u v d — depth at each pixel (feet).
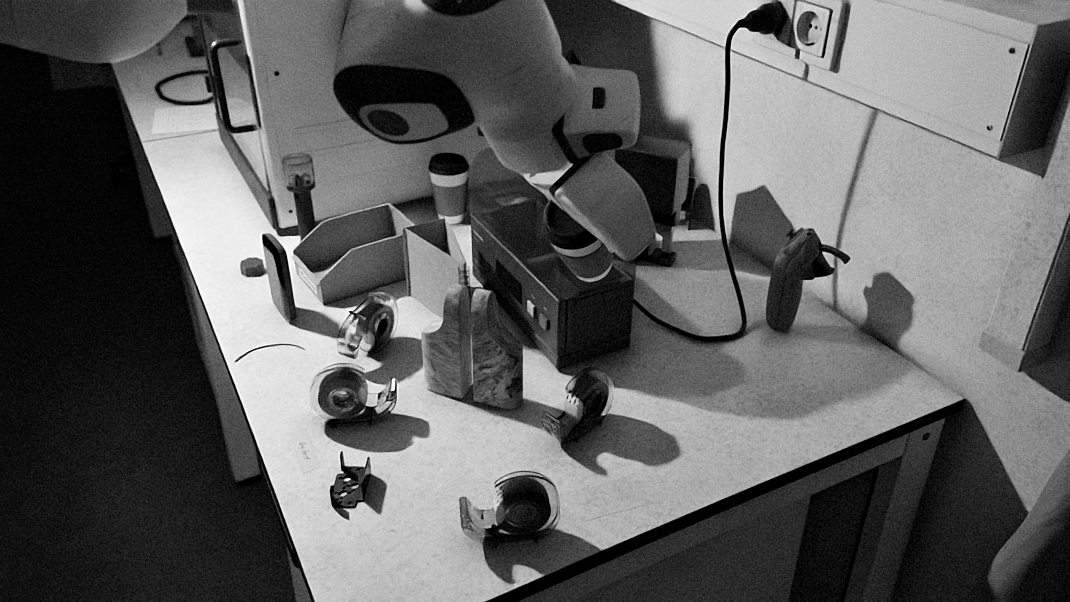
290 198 4.565
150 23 2.127
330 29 4.266
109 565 6.533
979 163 3.221
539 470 3.140
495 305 3.290
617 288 3.539
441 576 2.747
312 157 4.516
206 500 7.080
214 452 7.552
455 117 2.159
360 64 2.114
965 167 3.276
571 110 2.263
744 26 3.488
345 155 4.595
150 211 10.472
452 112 2.143
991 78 2.833
